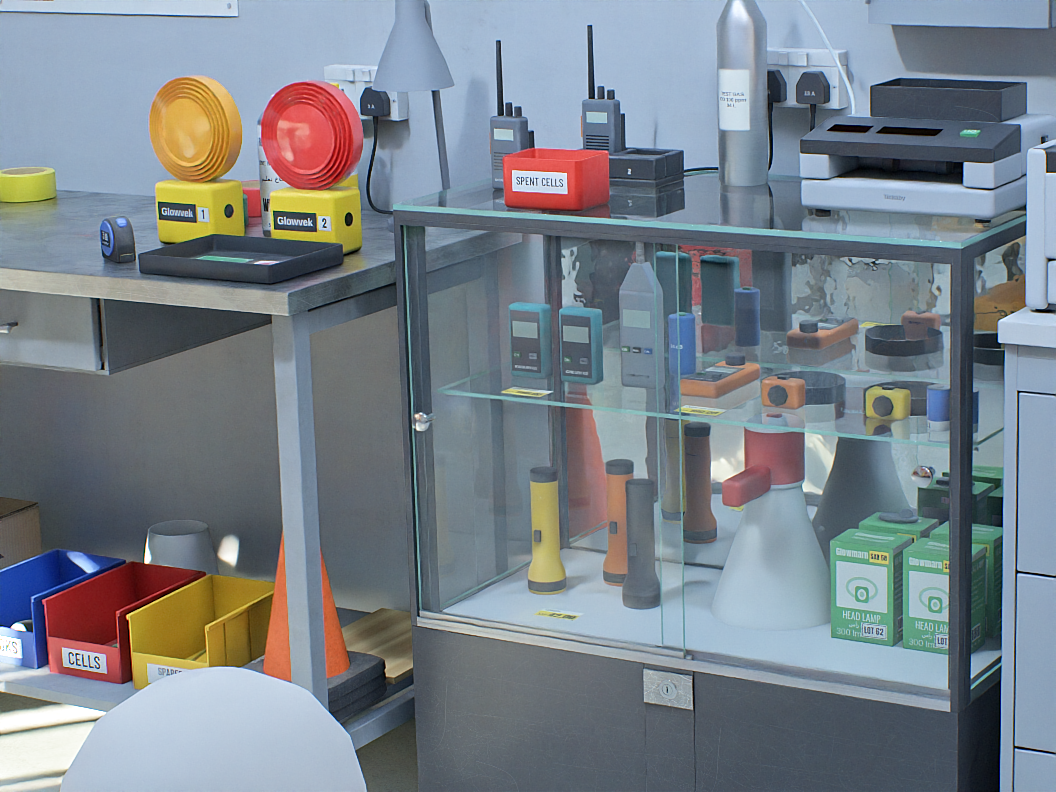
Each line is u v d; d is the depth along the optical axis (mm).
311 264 3995
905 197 3692
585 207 3853
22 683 4378
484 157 4431
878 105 3835
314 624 4045
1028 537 3570
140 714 1384
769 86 4072
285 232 4138
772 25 4109
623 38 4248
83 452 5032
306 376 3967
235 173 4705
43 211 4652
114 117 4820
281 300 3865
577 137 4331
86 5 4793
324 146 4092
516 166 3875
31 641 4439
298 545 4010
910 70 4008
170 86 4236
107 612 4548
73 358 4171
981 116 3757
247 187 4588
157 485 4954
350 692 4186
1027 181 3514
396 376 4619
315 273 3995
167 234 4271
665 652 3898
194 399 4864
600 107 4100
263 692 1407
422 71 4205
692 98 4208
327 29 4539
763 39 3998
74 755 4599
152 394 4913
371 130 4536
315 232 4111
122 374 4940
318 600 4048
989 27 3929
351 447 4702
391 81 4210
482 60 4393
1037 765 3635
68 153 4894
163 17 4714
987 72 3945
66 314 4159
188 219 4238
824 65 4042
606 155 3896
